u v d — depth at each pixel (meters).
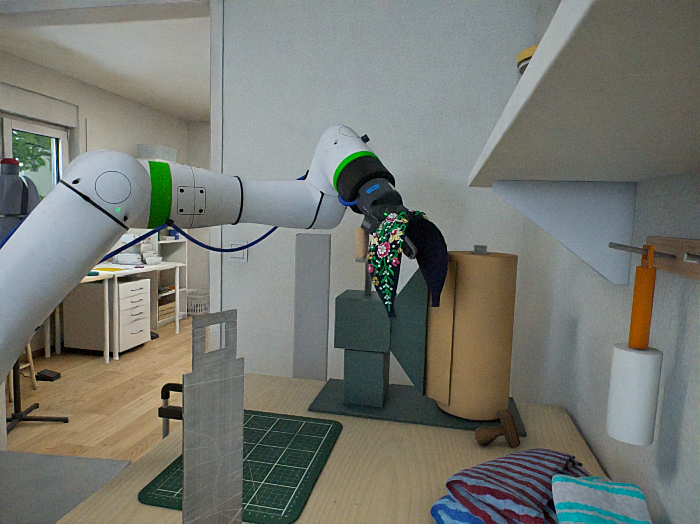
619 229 0.680
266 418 0.853
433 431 0.829
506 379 0.863
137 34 3.085
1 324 0.570
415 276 0.881
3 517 0.717
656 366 0.508
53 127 4.113
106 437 2.599
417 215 0.713
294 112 1.795
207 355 0.190
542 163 0.494
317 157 0.940
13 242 0.586
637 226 0.667
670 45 0.160
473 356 0.841
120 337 3.967
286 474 0.672
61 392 3.207
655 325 0.596
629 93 0.220
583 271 0.914
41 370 3.623
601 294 0.804
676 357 0.539
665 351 0.566
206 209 0.855
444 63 1.670
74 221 0.596
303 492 0.630
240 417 0.207
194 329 0.184
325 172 0.925
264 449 0.741
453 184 1.697
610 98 0.230
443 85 1.676
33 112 3.809
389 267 0.658
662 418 0.565
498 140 0.368
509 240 1.674
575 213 0.690
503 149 0.406
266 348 1.898
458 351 0.854
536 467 0.596
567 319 1.012
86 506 0.590
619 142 0.353
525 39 1.609
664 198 0.588
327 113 1.770
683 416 0.517
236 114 1.844
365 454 0.741
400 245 0.655
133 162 0.631
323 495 0.629
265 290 1.879
